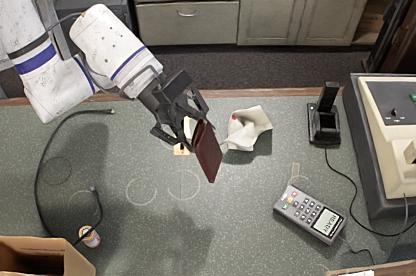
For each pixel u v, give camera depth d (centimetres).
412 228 100.5
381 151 96.3
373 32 248.1
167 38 233.0
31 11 79.9
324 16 222.9
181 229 100.4
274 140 113.6
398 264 83.2
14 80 237.9
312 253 97.6
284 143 113.2
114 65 80.8
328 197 105.2
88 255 96.2
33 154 110.0
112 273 94.2
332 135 111.1
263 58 248.3
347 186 106.8
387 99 103.1
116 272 94.4
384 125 96.7
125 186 105.9
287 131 115.1
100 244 97.8
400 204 93.0
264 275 94.8
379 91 105.3
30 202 102.7
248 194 105.5
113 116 116.7
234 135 107.5
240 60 247.1
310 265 96.0
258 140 113.5
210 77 240.0
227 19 222.3
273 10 218.6
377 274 82.2
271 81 239.5
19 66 82.4
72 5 207.5
